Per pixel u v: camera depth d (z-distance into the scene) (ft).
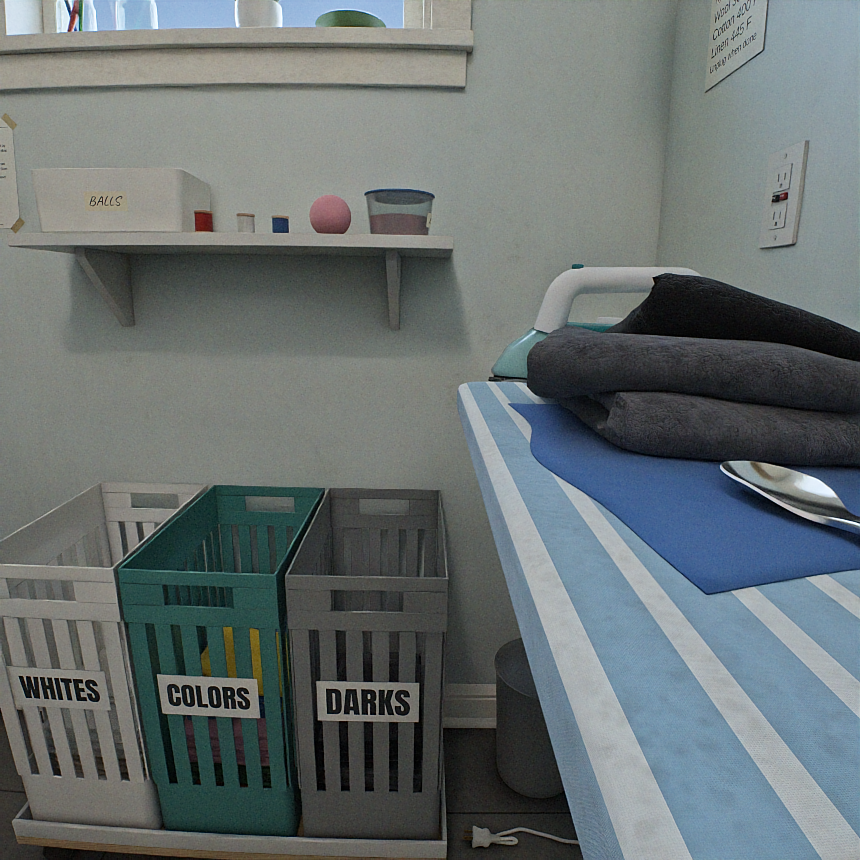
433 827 2.807
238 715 2.607
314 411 3.581
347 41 2.970
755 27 2.248
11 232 3.293
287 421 3.596
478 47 3.066
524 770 3.434
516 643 3.795
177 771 2.702
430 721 2.626
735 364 0.944
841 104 1.777
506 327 3.456
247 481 3.695
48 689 2.575
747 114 2.348
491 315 3.437
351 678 2.561
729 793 0.303
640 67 3.091
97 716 2.620
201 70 3.047
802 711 0.367
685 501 0.771
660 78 3.105
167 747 2.886
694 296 1.087
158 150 3.189
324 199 2.863
